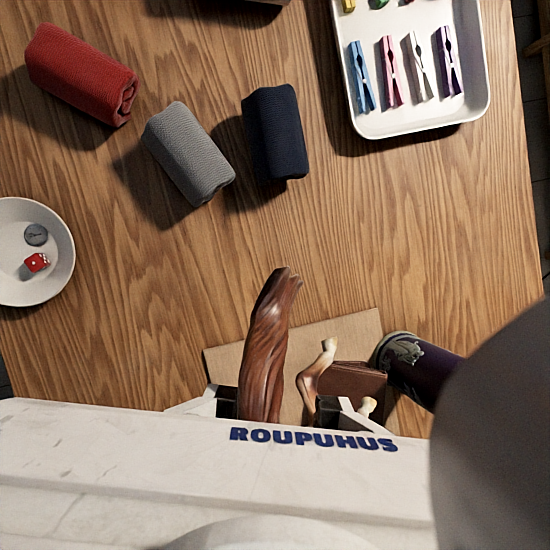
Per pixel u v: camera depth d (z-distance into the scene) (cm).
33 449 9.6
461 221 43.9
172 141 33.8
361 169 41.7
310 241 41.9
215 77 38.8
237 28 38.5
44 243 37.7
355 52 38.9
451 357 35.0
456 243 44.1
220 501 8.5
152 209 39.4
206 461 9.7
